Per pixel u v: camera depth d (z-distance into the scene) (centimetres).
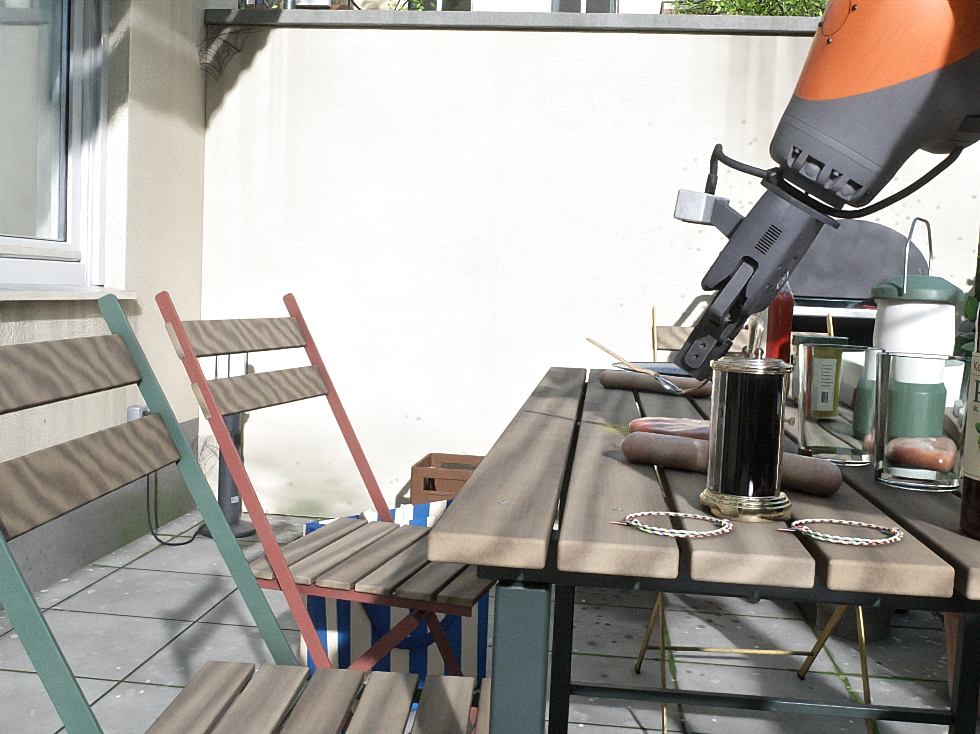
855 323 281.5
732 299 82.3
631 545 55.2
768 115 346.0
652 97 349.9
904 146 78.4
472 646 218.4
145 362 110.3
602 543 55.4
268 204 367.8
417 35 357.4
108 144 310.8
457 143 358.6
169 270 345.1
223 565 306.2
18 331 256.9
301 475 373.8
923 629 273.1
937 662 247.9
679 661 241.9
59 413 278.8
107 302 109.9
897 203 343.3
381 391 368.1
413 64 358.3
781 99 345.1
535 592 63.2
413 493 327.0
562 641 177.6
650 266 354.1
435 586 142.6
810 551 58.6
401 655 203.5
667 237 352.7
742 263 82.7
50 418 274.3
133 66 311.1
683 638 258.5
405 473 369.3
